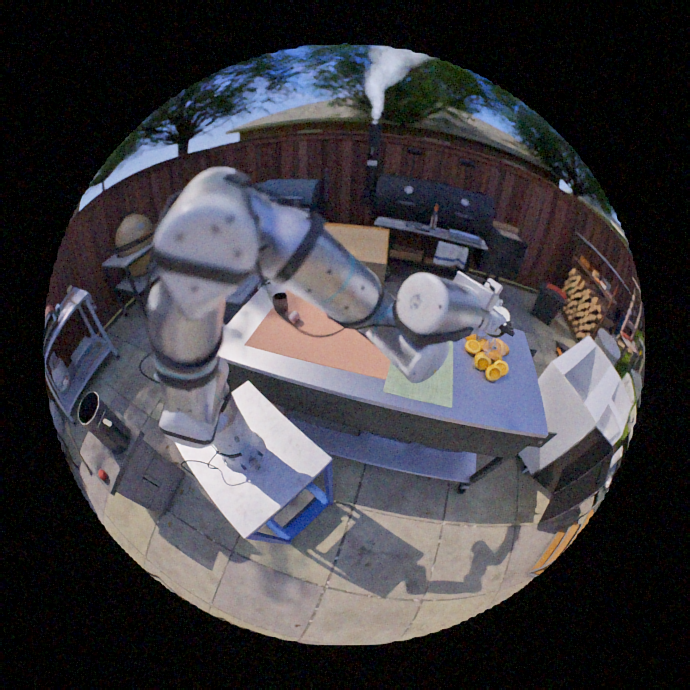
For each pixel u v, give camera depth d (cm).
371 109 575.5
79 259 170.4
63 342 168.7
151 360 211.6
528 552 97.1
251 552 111.0
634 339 248.8
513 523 119.1
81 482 96.0
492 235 239.9
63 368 136.7
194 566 93.9
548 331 268.1
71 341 185.0
